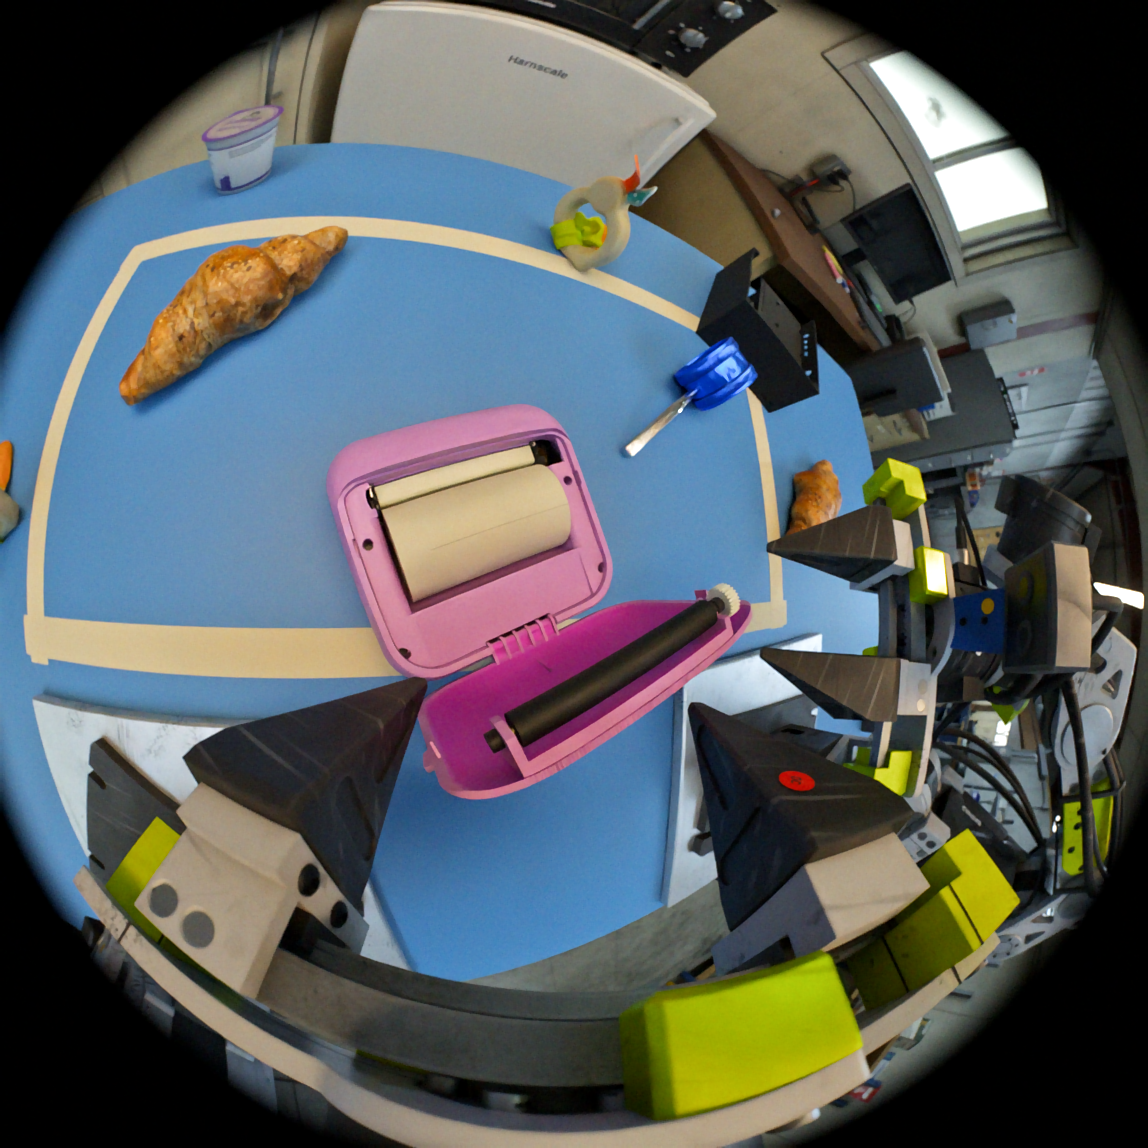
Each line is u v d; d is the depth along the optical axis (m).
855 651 0.441
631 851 0.230
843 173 0.432
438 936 0.155
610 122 0.269
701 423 0.286
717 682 0.258
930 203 0.372
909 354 0.543
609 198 0.168
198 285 0.077
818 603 0.373
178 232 0.074
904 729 0.117
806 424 0.398
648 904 0.237
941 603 0.110
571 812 0.209
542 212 0.226
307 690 0.145
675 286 0.295
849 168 0.433
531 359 0.214
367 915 0.128
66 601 0.064
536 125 0.273
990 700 0.100
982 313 0.705
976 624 0.090
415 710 0.084
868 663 0.110
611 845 0.222
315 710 0.061
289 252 0.107
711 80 0.284
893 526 0.121
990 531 3.380
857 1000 0.566
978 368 1.029
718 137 0.489
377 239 0.161
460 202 0.190
